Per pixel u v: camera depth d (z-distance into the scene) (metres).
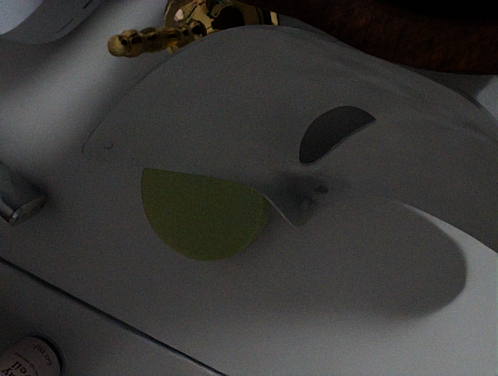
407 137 0.283
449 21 0.131
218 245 0.347
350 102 0.265
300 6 0.136
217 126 0.279
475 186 0.286
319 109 0.273
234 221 0.340
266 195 0.306
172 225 0.353
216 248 0.348
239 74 0.257
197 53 0.236
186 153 0.282
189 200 0.346
